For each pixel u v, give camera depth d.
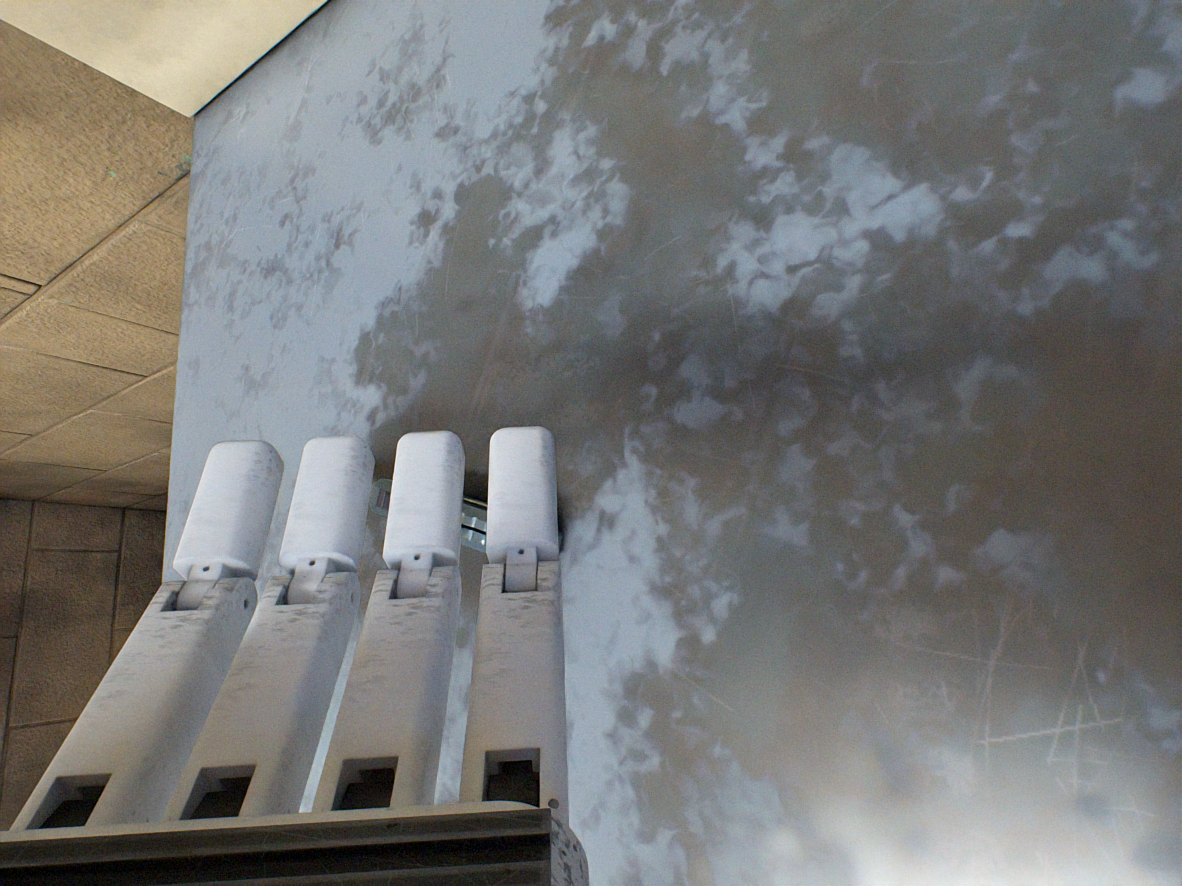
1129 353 0.182
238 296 0.444
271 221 0.438
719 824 0.220
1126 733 0.169
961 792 0.186
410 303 0.348
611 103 0.297
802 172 0.242
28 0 0.421
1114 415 0.181
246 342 0.429
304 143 0.431
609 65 0.301
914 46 0.228
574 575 0.266
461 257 0.333
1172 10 0.189
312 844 0.075
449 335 0.328
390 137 0.382
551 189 0.307
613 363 0.273
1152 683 0.168
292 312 0.406
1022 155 0.204
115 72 0.478
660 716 0.237
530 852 0.075
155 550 1.942
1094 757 0.172
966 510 0.196
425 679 0.110
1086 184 0.194
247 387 0.420
